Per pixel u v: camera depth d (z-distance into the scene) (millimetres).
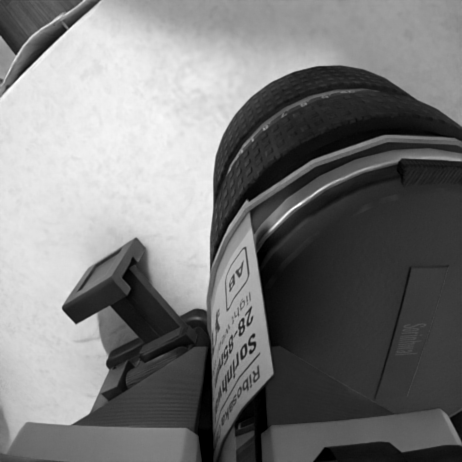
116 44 211
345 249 84
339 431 62
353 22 195
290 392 78
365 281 88
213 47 207
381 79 139
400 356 97
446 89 202
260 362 61
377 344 95
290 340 93
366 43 199
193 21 203
